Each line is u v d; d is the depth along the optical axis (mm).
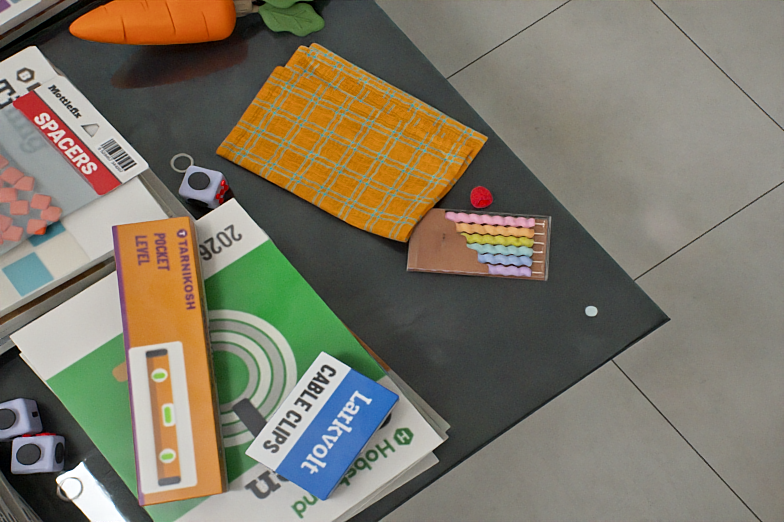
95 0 1008
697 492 1881
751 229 2008
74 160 856
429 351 925
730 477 1888
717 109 2073
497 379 918
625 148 2052
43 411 912
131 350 770
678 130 2062
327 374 755
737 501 1878
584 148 2053
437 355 924
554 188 2031
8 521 827
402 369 920
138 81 993
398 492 893
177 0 928
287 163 956
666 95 2081
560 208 959
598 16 2126
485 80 2091
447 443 904
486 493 1880
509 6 2133
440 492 1881
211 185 921
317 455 740
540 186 965
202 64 998
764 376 1935
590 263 946
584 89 2085
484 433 906
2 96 876
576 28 2120
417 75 995
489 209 959
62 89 875
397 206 939
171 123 982
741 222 2012
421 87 991
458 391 915
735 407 1920
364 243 951
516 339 927
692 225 2011
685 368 1939
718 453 1899
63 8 999
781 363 1941
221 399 790
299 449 741
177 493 743
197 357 769
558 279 942
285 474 737
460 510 1873
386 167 955
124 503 892
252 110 970
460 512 1872
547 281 941
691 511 1873
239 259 819
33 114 866
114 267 881
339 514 768
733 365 1940
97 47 1002
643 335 922
